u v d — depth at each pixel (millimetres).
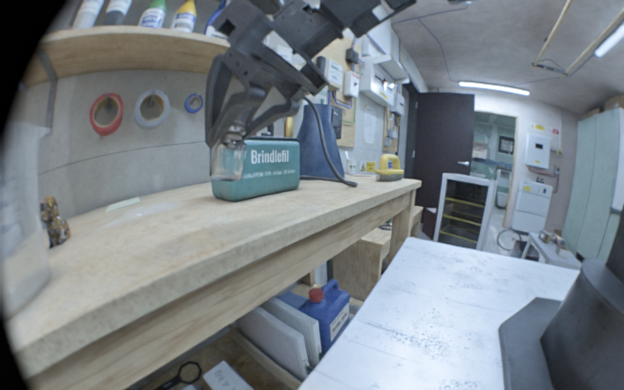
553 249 1060
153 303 86
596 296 67
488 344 136
